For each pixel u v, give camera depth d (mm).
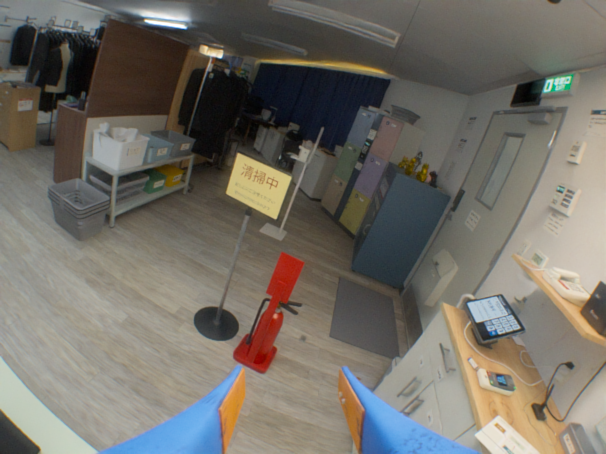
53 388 844
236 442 1061
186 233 2575
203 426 67
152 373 1224
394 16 1835
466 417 610
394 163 3551
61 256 1588
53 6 3269
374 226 2881
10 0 2332
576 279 746
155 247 2196
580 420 485
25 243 1476
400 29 2051
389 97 4136
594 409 458
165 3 3382
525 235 1303
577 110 1044
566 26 792
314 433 1241
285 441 1150
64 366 977
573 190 968
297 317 2111
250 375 1478
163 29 6452
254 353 1470
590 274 748
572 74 1063
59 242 1687
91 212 1807
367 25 2210
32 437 250
